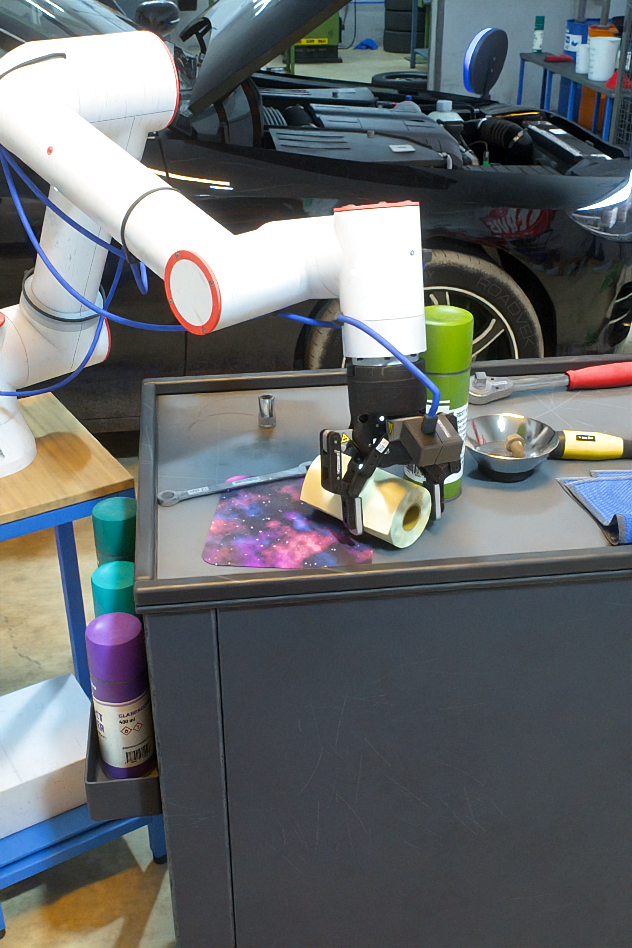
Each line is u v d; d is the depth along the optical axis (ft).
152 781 3.770
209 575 3.257
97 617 3.825
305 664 3.329
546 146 12.219
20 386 4.938
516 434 3.809
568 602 3.342
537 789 3.733
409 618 3.293
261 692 3.361
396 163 9.569
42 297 4.778
